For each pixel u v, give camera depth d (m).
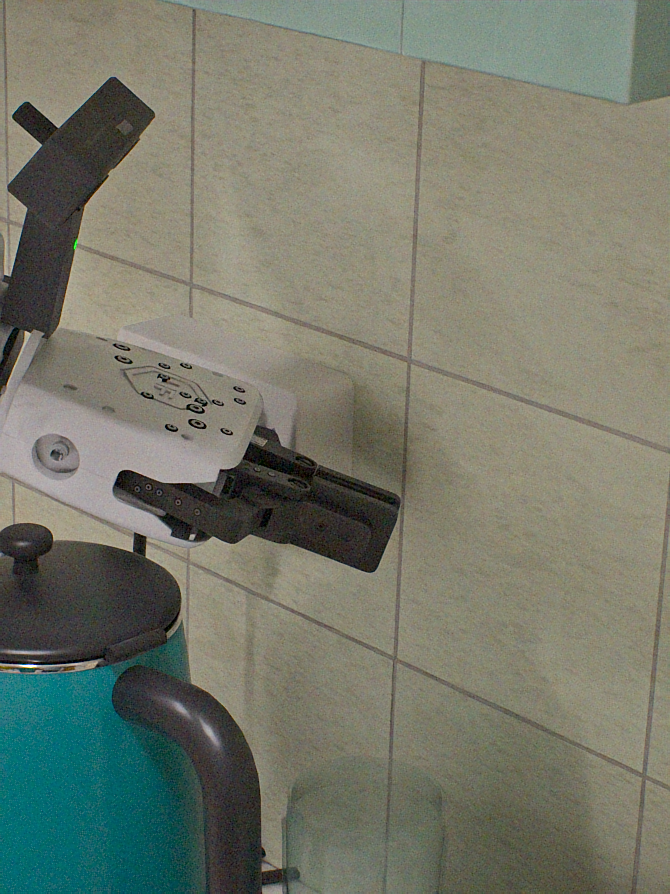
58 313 0.981
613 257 0.929
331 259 1.050
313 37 1.026
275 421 1.050
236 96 1.072
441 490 1.033
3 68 1.199
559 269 0.951
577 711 1.002
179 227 1.124
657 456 0.936
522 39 0.520
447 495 1.030
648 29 0.500
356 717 1.112
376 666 1.092
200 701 0.913
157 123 1.118
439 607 1.051
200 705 0.911
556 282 0.954
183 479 0.943
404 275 1.018
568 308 0.953
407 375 1.031
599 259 0.934
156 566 1.005
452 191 0.985
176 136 1.110
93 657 0.933
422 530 1.048
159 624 0.954
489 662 1.036
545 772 1.026
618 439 0.949
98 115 0.945
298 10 0.571
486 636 1.033
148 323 1.123
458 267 0.993
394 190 1.011
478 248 0.982
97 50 1.139
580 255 0.941
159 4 1.097
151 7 1.101
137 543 1.125
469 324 0.996
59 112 1.173
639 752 0.981
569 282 0.949
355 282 1.042
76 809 0.944
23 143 1.201
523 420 0.986
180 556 1.184
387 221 1.018
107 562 0.998
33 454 0.954
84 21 1.141
